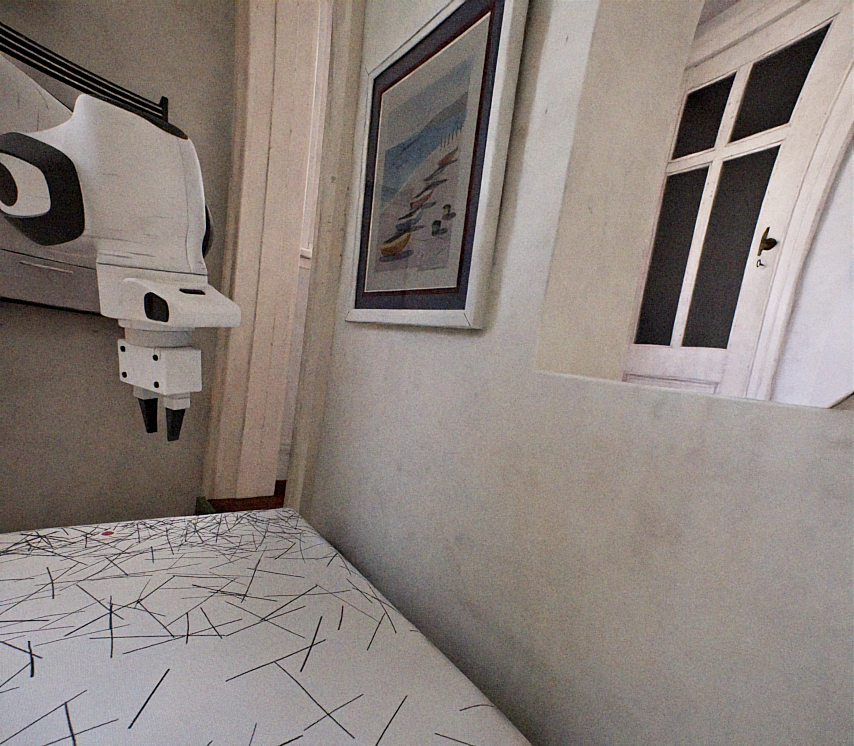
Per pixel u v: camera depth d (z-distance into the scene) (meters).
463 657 0.576
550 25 0.526
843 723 0.316
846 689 0.314
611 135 0.519
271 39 1.429
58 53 1.359
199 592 0.553
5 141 0.452
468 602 0.574
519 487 0.518
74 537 0.652
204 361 1.625
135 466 1.565
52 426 1.438
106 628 0.478
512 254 0.548
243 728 0.380
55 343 1.412
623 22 0.500
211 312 0.444
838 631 0.314
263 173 1.462
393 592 0.705
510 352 0.540
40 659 0.439
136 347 0.488
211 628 0.492
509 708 0.516
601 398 0.444
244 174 1.434
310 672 0.446
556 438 0.482
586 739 0.442
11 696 0.406
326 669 0.453
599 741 0.432
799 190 2.025
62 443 1.456
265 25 1.418
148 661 0.439
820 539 0.319
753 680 0.345
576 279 0.527
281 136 1.464
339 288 0.915
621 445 0.426
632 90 0.525
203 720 0.384
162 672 0.428
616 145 0.526
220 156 1.564
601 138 0.512
